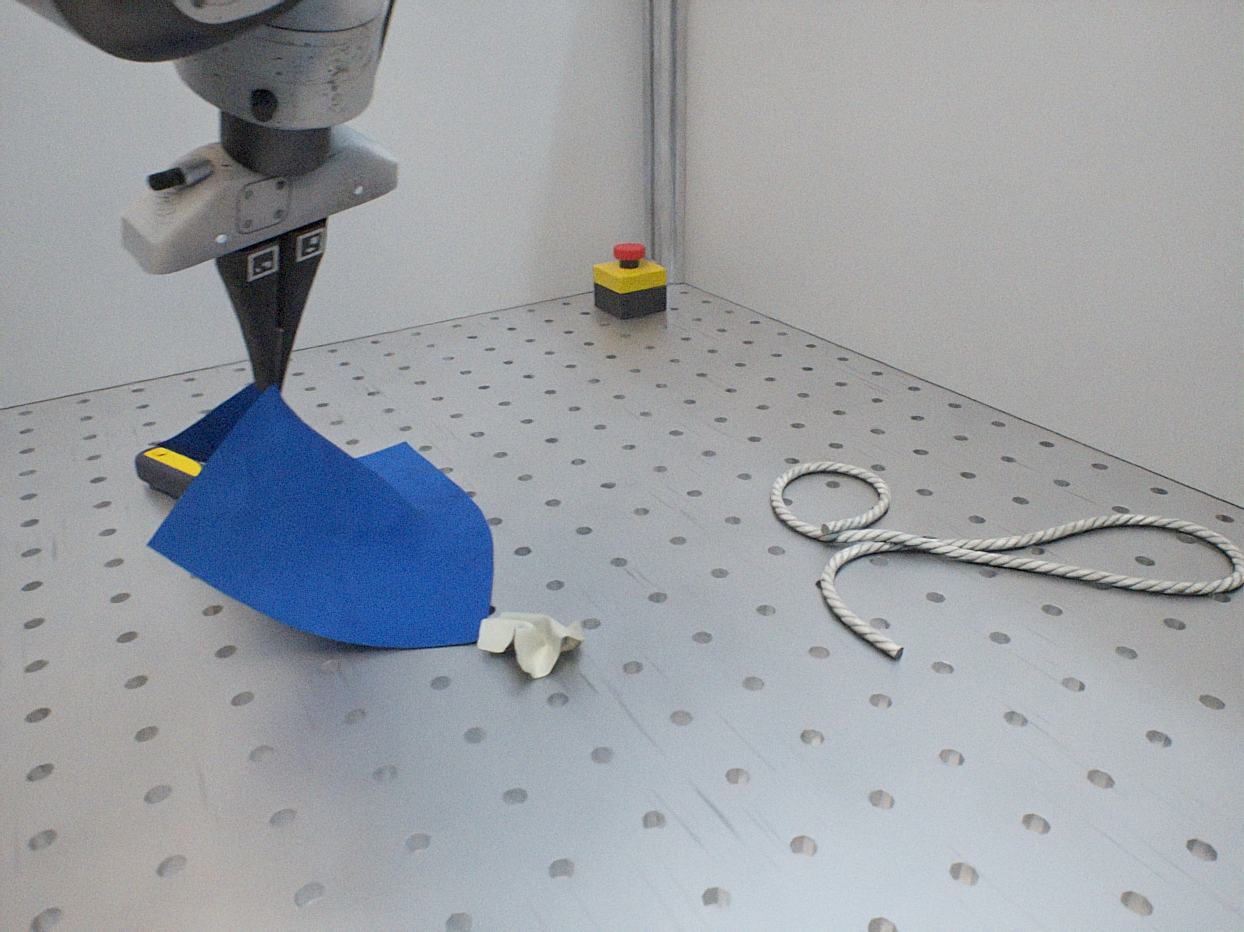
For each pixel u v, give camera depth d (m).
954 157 0.812
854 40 0.874
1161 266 0.680
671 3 1.072
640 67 1.117
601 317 1.111
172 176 0.408
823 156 0.949
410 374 0.956
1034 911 0.386
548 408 0.869
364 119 0.970
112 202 0.877
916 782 0.450
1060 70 0.708
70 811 0.445
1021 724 0.493
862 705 0.499
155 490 0.739
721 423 0.830
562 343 1.031
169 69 0.859
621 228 1.193
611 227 1.184
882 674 0.521
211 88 0.381
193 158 0.417
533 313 1.131
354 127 0.968
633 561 0.631
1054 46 0.707
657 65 1.091
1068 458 0.754
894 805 0.438
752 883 0.401
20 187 0.834
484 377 0.944
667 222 1.180
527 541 0.657
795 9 0.929
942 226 0.843
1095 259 0.723
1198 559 0.618
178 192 0.418
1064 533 0.642
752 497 0.707
